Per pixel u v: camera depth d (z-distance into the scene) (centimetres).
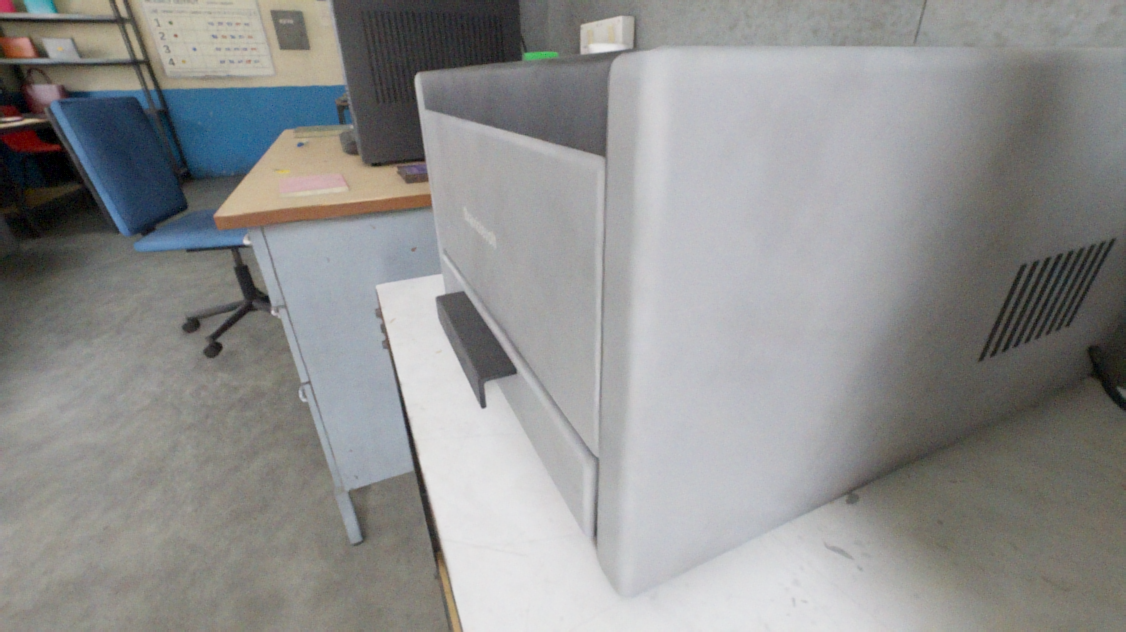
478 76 26.4
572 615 22.3
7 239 292.5
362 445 96.1
